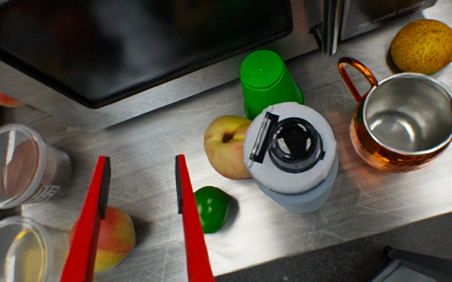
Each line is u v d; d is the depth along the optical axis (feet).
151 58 1.292
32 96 1.204
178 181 0.526
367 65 1.410
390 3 1.240
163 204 1.483
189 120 1.562
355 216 1.265
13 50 0.998
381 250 3.810
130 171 1.572
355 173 1.307
